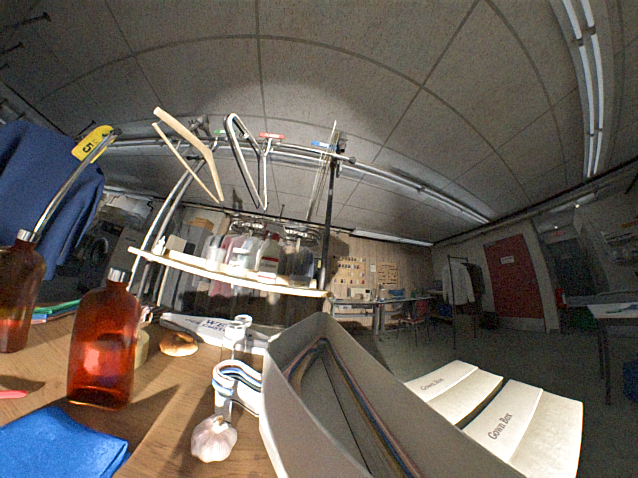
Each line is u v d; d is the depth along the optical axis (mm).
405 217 2422
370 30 365
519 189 1037
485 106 520
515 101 372
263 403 100
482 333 1437
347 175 1616
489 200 1442
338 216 2706
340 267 2897
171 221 2378
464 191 1440
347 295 2774
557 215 1070
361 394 122
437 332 1980
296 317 2386
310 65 585
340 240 3235
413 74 536
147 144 934
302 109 898
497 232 1904
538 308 875
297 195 2133
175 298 1607
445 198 1557
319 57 537
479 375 195
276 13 295
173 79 485
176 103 667
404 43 387
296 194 2110
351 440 82
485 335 1337
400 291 2749
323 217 2810
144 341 119
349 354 202
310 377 225
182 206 2502
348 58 530
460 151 952
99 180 289
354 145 1197
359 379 148
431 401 172
